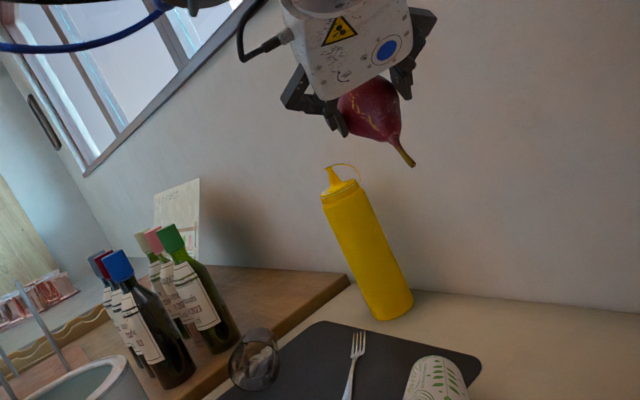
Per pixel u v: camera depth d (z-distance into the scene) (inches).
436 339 24.57
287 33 14.92
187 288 32.02
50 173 111.73
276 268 47.76
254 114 37.31
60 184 112.52
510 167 21.92
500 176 22.54
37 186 110.14
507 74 20.06
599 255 20.67
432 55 22.39
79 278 112.51
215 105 41.69
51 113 99.16
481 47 20.40
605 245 20.26
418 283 31.05
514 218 23.03
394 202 29.18
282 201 40.35
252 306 39.41
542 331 21.67
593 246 20.68
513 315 23.73
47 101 99.05
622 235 19.55
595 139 18.61
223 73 38.08
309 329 32.16
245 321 36.81
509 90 20.30
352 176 31.24
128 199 82.14
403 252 30.76
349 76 16.49
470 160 23.42
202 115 44.63
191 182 45.93
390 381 22.83
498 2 19.06
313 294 35.82
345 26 14.60
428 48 22.39
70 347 50.47
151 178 66.38
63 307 76.95
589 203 19.94
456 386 17.26
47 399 24.57
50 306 83.33
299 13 14.23
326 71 15.83
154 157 61.15
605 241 20.18
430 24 17.40
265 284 43.63
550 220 21.64
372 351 26.03
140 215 80.95
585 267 21.42
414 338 25.53
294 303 35.79
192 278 32.03
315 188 35.40
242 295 43.56
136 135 62.53
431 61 22.58
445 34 21.41
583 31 17.30
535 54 18.86
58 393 24.76
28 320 79.82
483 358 21.59
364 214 27.57
